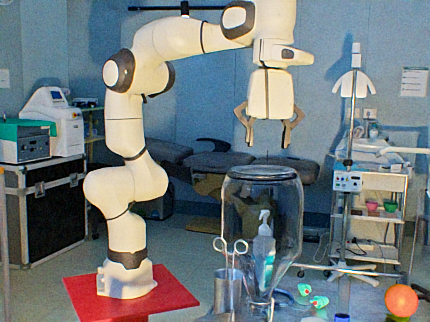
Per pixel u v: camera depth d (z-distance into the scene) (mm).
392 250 3801
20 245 3649
